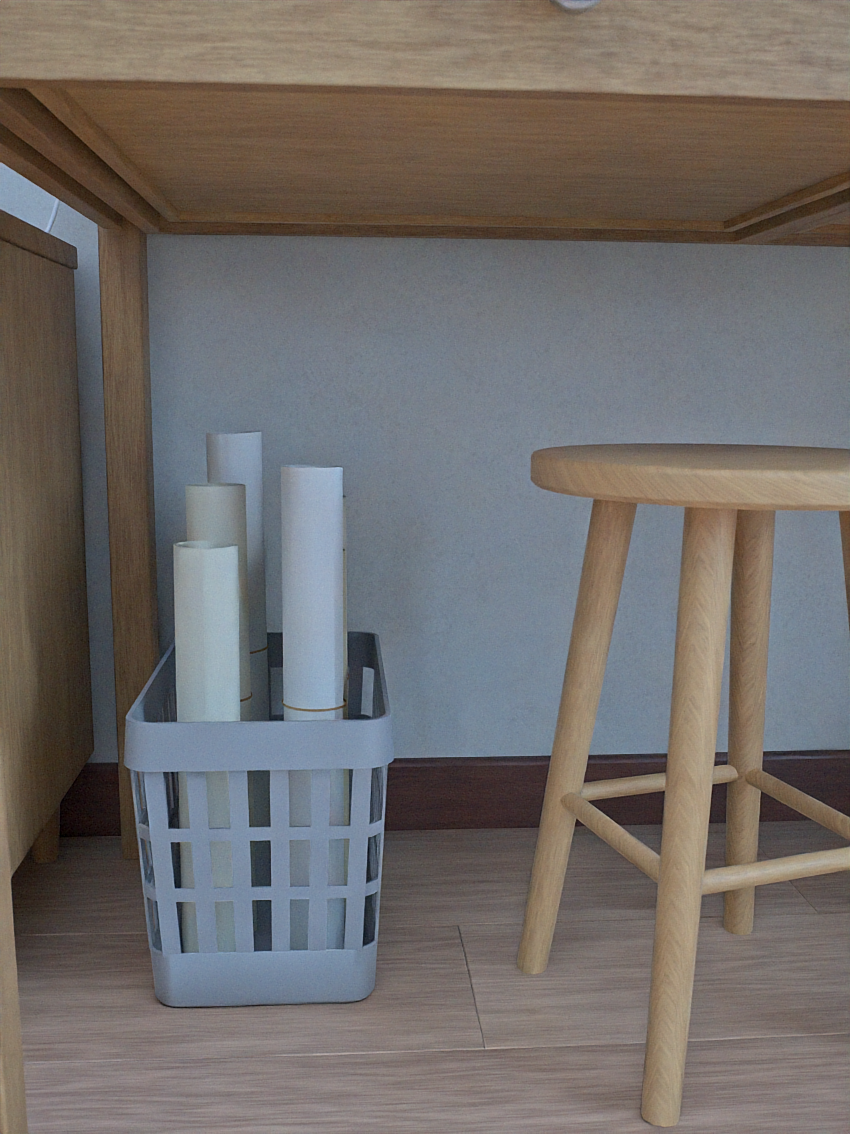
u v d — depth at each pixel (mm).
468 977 917
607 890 1077
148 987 897
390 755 839
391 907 1039
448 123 659
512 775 1217
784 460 741
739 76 543
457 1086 773
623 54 537
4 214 845
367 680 1199
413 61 531
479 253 1131
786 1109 749
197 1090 766
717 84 543
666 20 536
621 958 949
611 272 1144
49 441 993
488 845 1180
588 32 534
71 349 1076
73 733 1077
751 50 541
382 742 830
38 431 956
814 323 1168
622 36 536
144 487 1073
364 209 995
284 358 1135
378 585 1182
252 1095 761
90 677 1153
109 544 1081
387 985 904
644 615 1209
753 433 1183
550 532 1186
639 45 537
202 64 524
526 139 701
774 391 1177
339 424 1150
